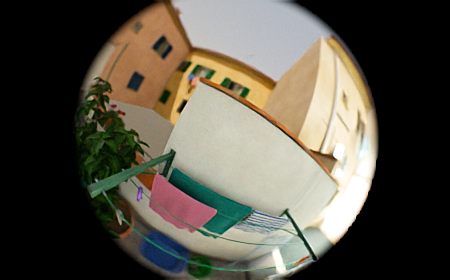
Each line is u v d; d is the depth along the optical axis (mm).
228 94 440
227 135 467
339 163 627
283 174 471
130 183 551
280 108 2899
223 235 544
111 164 164
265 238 538
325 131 1353
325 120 1331
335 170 638
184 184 384
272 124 451
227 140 469
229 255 601
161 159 373
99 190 69
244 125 459
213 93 451
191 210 279
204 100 457
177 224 293
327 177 457
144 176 582
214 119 463
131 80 3100
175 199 278
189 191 382
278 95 3822
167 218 293
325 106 1300
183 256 466
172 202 280
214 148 476
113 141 187
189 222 291
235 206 378
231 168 481
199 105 460
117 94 2663
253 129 458
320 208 487
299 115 1631
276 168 470
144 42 2127
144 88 4358
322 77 1223
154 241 498
